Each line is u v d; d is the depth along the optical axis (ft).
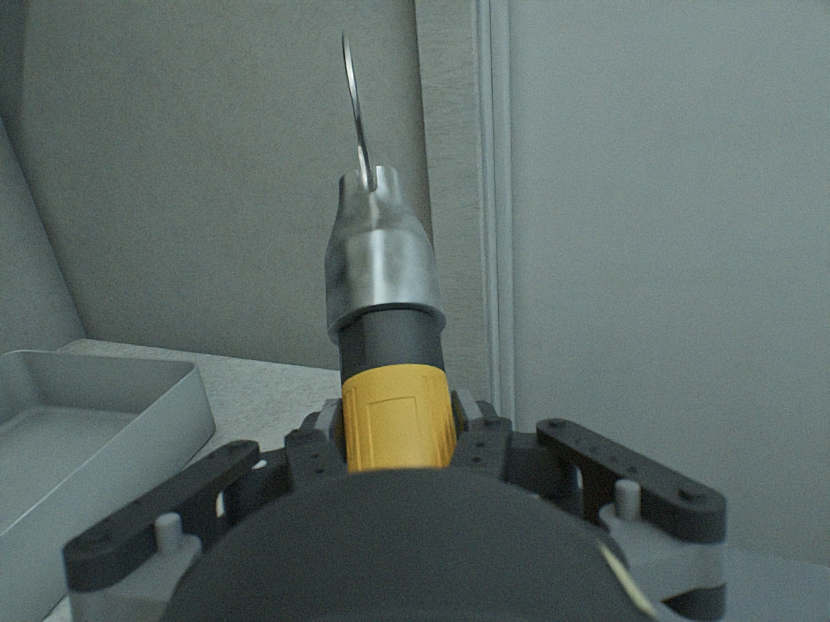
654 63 1.521
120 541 0.340
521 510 0.210
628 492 0.369
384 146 1.718
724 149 1.547
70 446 1.642
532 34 1.600
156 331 2.515
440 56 1.500
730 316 1.736
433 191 1.677
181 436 1.484
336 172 1.819
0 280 2.330
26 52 2.087
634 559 0.329
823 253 1.568
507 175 1.728
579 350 1.980
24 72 2.134
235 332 2.326
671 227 1.687
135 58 1.918
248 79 1.792
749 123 1.500
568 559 0.185
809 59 1.395
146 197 2.181
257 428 1.654
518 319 2.017
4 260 2.340
